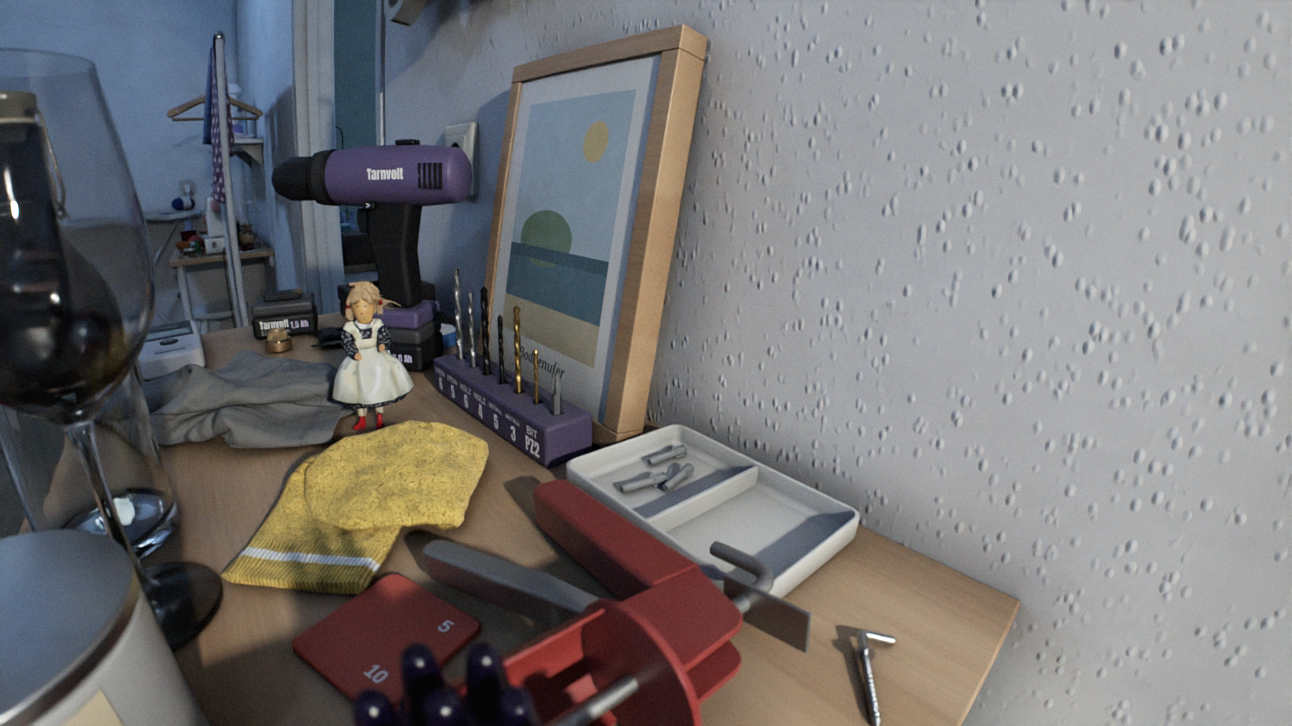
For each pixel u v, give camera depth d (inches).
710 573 9.59
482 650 3.70
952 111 8.99
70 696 3.43
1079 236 7.89
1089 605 8.59
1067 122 7.63
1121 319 7.64
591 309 15.02
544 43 17.51
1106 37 6.87
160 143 105.38
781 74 11.41
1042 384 8.79
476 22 20.70
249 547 9.25
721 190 13.36
